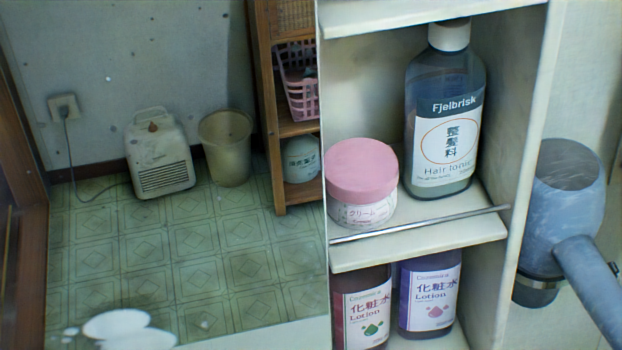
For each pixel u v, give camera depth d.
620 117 0.776
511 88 0.578
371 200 0.614
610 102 0.760
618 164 0.814
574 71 0.724
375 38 0.638
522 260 0.717
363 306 0.727
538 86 0.535
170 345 0.626
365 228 0.636
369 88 0.669
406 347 0.793
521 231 0.629
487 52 0.612
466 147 0.628
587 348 1.042
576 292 0.657
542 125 0.559
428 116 0.598
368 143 0.646
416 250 0.623
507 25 0.566
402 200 0.663
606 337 0.621
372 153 0.637
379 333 0.763
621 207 0.867
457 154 0.629
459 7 0.484
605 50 0.716
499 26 0.580
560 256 0.676
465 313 0.789
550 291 0.763
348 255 0.622
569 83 0.733
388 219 0.643
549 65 0.524
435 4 0.487
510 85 0.579
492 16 0.590
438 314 0.769
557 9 0.496
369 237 0.606
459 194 0.665
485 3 0.487
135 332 0.607
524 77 0.552
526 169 0.584
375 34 0.636
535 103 0.545
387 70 0.661
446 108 0.595
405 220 0.646
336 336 0.757
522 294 0.771
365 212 0.626
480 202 0.657
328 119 0.681
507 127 0.598
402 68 0.663
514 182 0.603
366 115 0.688
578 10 0.680
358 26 0.477
